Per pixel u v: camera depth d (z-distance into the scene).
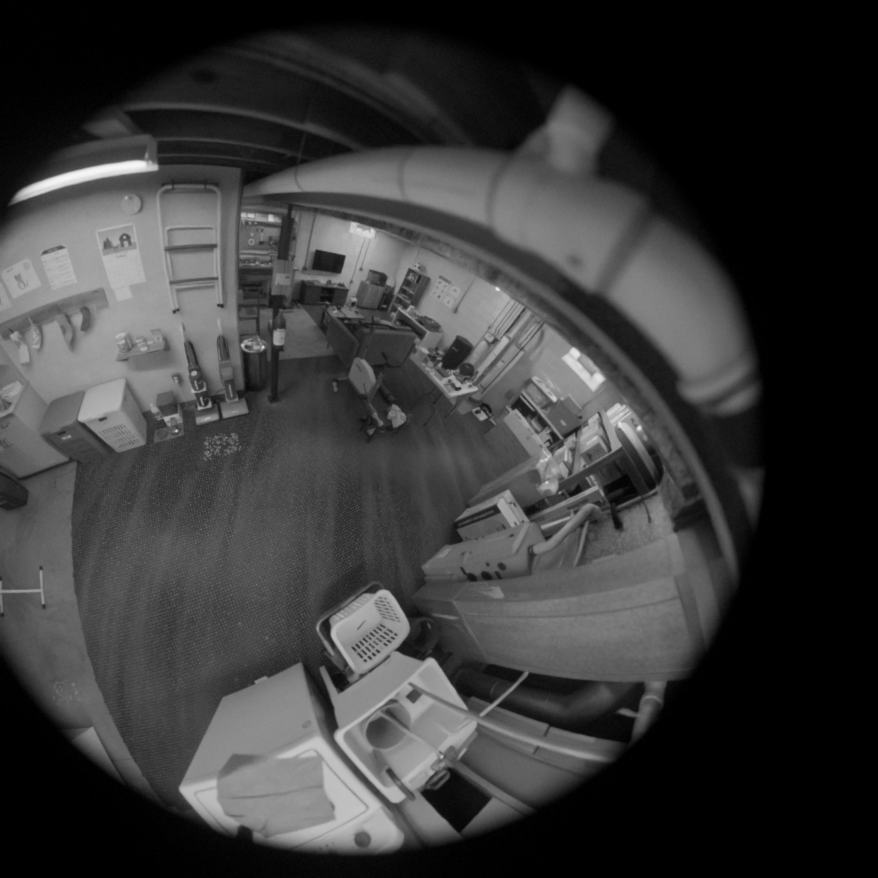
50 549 0.713
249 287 3.559
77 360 0.923
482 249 0.345
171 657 0.801
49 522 0.807
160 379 1.604
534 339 2.982
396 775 0.314
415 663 0.744
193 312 1.353
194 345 1.582
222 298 1.343
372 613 1.323
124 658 0.626
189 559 1.274
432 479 2.508
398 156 0.202
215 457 1.838
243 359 2.107
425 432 2.990
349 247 3.984
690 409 0.109
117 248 0.648
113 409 1.135
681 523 0.259
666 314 0.064
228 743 0.350
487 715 0.548
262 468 1.941
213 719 0.517
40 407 0.792
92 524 1.036
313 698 0.705
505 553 1.069
